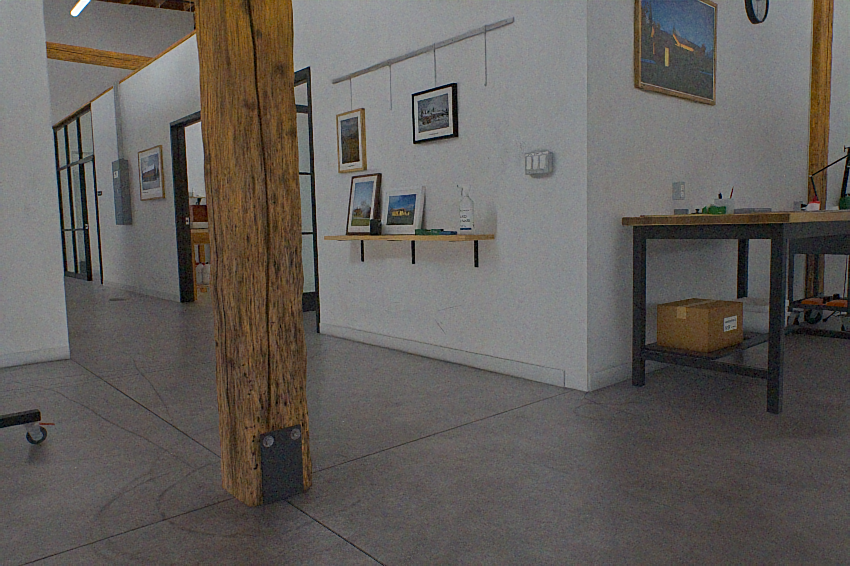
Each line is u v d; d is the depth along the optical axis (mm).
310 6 4948
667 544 1695
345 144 4679
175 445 2566
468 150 3746
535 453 2385
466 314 3869
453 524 1836
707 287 4070
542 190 3350
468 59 3689
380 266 4508
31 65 4160
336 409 3021
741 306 3303
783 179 4821
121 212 8898
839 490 2003
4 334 4140
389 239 4008
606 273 3292
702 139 3917
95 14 13059
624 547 1684
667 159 3646
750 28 4291
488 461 2316
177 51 7148
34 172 4203
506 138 3513
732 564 1590
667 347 3256
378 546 1720
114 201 9124
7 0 4055
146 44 13748
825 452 2328
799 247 4648
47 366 4151
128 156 8856
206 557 1683
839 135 5631
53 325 4325
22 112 4141
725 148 4136
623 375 3432
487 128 3616
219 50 1874
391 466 2289
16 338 4186
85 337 5268
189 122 7191
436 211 4006
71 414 3039
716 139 4043
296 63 5177
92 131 10378
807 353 4014
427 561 1637
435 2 3864
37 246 4237
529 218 3432
